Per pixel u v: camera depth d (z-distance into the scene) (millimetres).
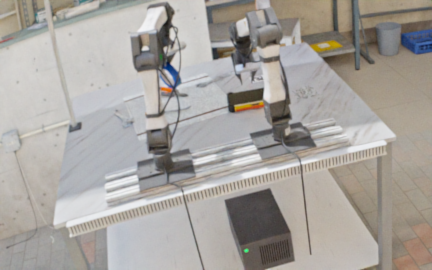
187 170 1766
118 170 1849
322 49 4527
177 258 2428
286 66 2535
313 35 4836
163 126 1689
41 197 2894
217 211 2704
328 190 2832
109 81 2715
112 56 2644
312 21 4843
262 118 2117
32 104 2568
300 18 4780
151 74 1611
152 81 1621
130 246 2495
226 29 3674
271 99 1798
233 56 2033
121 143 2005
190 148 1951
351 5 4897
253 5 4532
